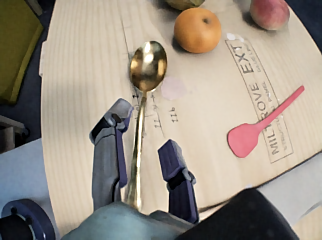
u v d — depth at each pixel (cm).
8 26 79.2
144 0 28.5
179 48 25.1
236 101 22.8
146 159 20.7
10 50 87.4
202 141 21.3
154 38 25.6
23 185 33.2
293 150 20.8
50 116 22.2
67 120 22.0
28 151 35.7
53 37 26.4
